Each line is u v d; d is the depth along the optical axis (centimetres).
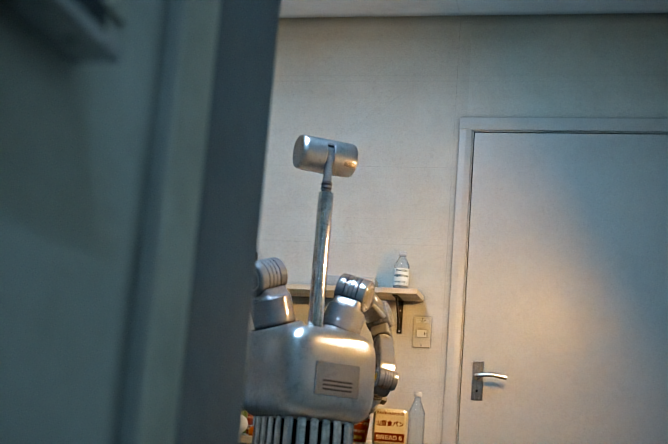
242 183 216.4
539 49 484.5
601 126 470.3
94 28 131.4
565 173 470.6
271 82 232.7
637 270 455.9
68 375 142.3
